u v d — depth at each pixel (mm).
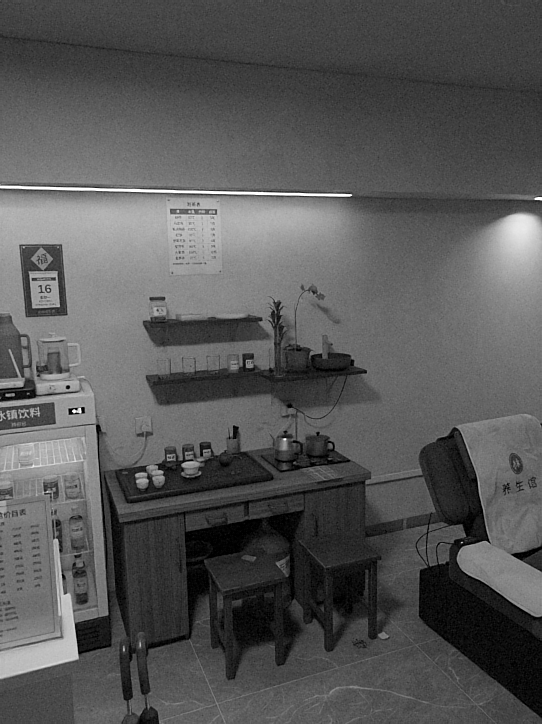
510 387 4280
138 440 3345
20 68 2615
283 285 3528
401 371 3921
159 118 2855
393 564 3644
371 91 3234
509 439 3002
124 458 3331
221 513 2904
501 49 2863
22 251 2987
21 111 2640
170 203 3216
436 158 3442
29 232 2990
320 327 3658
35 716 1259
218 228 3331
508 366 4245
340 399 3783
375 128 3274
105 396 3243
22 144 2660
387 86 3264
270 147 3074
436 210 3838
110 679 2696
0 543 1231
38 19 2403
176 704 2534
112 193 3105
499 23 2547
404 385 3946
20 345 2943
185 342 3362
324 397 3739
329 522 3139
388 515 4052
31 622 1249
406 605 3213
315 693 2579
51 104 2679
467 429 2946
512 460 2958
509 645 2510
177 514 2822
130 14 2367
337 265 3638
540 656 2370
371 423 3895
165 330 3306
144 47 2724
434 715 2445
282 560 3115
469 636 2727
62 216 3034
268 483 3031
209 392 3457
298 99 3091
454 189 3517
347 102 3192
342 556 2848
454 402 4117
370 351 3812
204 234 3307
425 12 2411
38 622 1254
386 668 2726
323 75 3122
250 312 3477
